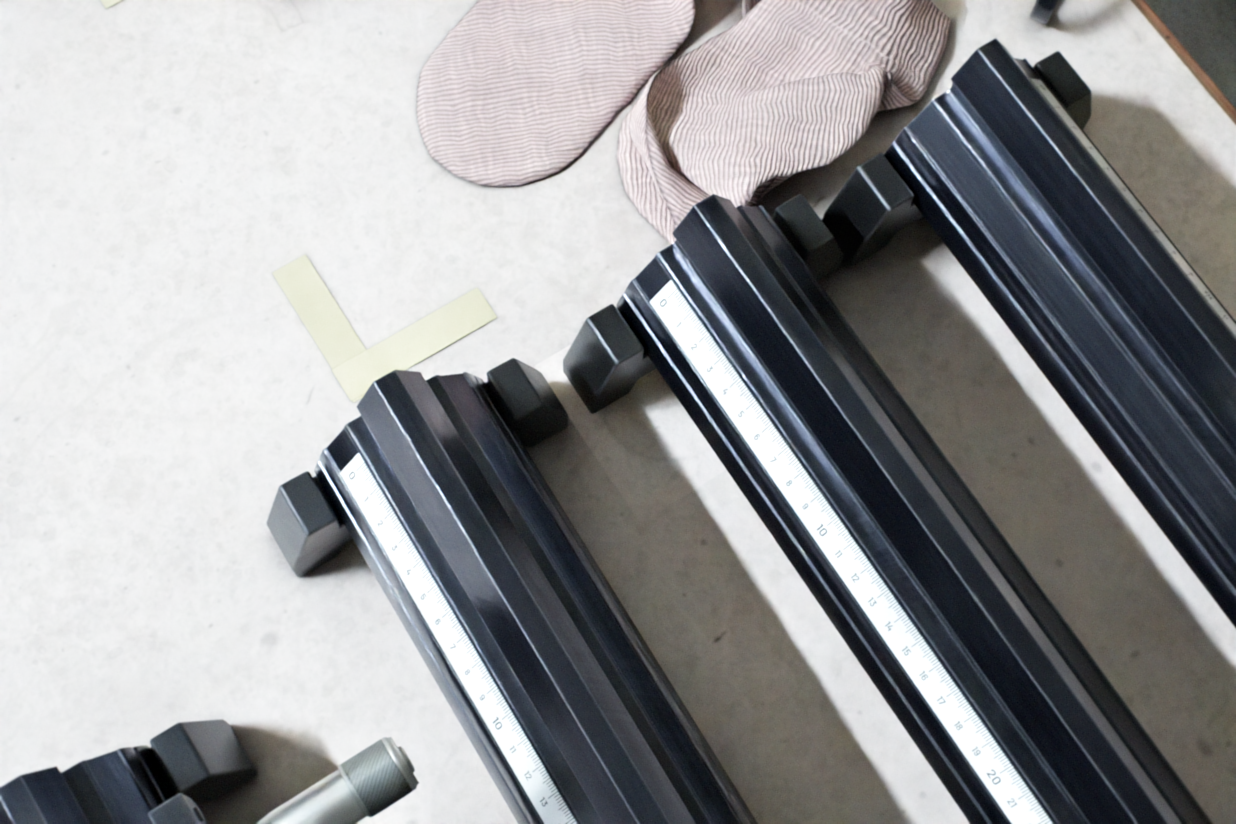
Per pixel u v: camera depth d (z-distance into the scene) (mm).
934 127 652
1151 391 618
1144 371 618
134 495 662
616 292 694
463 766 634
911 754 640
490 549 568
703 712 642
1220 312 633
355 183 706
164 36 725
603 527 664
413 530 594
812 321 604
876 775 637
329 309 688
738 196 681
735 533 664
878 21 711
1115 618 658
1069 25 739
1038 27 738
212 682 641
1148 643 655
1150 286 606
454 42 724
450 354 684
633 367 654
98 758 573
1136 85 731
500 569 566
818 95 697
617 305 652
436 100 716
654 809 543
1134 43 737
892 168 665
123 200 701
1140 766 576
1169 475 618
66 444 668
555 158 709
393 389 585
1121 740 579
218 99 716
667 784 557
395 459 588
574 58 721
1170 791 579
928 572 579
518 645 564
